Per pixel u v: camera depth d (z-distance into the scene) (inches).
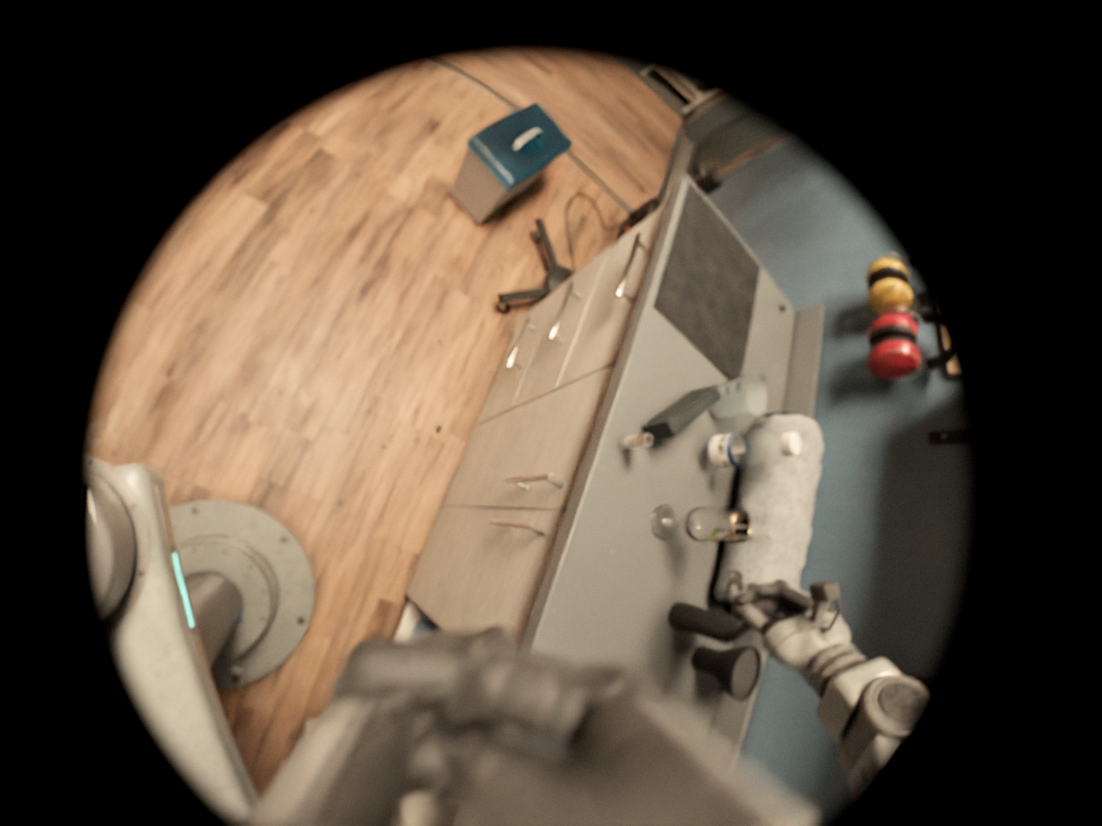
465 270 56.25
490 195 51.51
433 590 39.95
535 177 58.15
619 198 72.76
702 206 29.96
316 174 45.32
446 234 54.74
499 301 56.01
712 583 29.18
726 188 58.91
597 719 2.72
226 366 41.08
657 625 26.04
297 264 44.76
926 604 20.99
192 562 35.06
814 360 34.21
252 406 42.58
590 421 28.12
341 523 47.52
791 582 24.93
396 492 50.98
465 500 43.20
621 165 73.67
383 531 50.07
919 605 21.36
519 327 54.46
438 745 3.44
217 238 39.77
